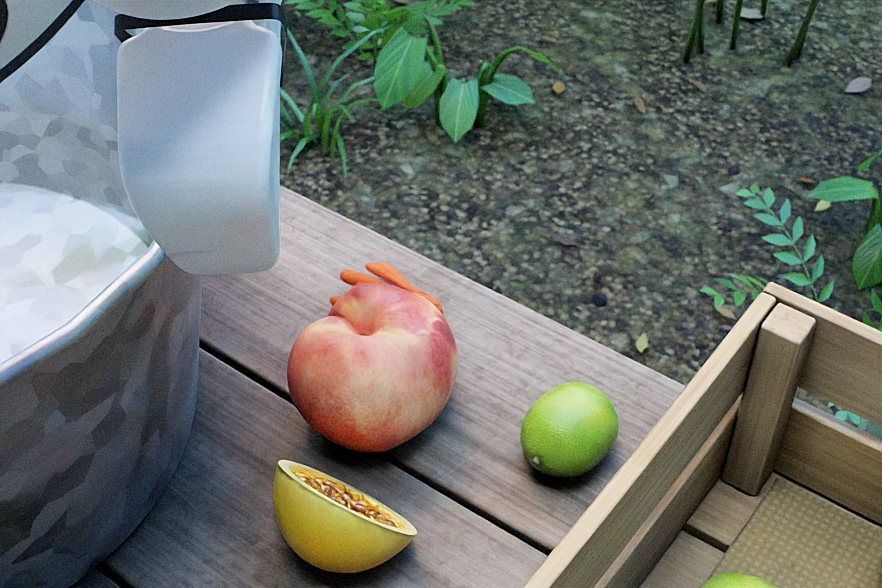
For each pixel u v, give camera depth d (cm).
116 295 47.8
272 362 71.8
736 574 54.4
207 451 66.6
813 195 196.1
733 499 63.2
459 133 220.0
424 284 77.1
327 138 222.3
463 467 66.0
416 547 62.0
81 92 71.9
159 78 39.9
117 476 56.9
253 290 76.5
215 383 70.5
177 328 57.3
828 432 60.3
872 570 59.1
